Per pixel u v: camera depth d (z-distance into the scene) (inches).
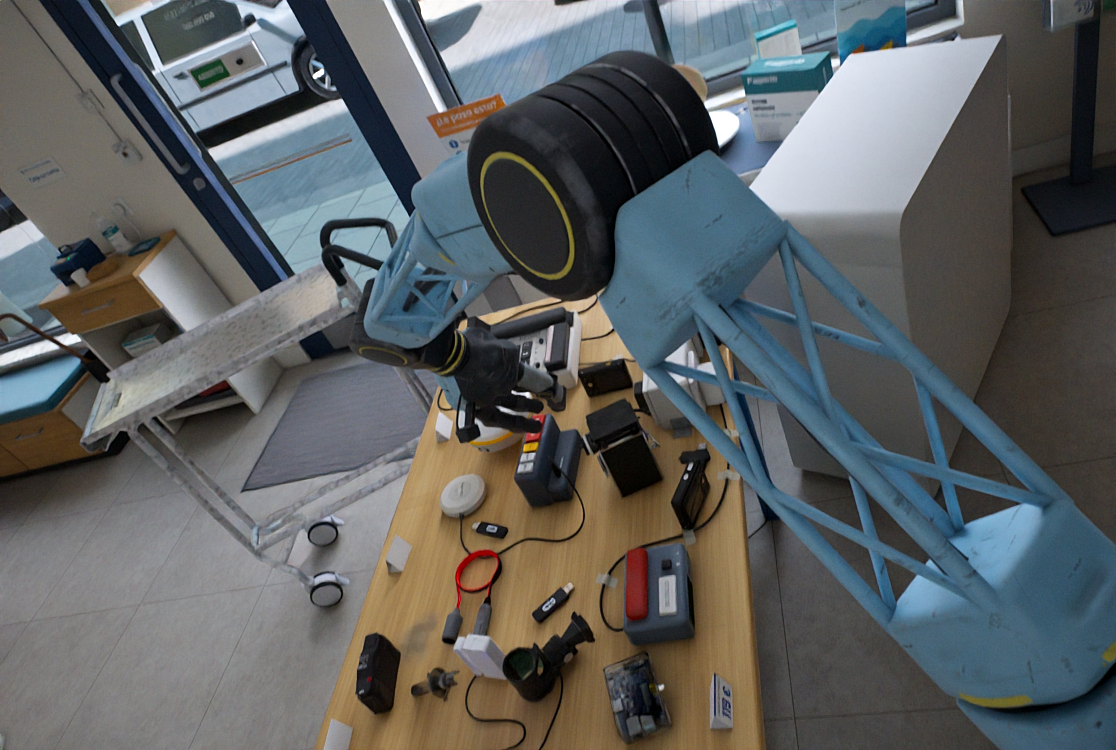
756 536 83.02
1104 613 13.60
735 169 95.52
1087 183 103.91
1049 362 85.47
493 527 51.02
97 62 116.08
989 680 14.29
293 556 109.90
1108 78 102.28
